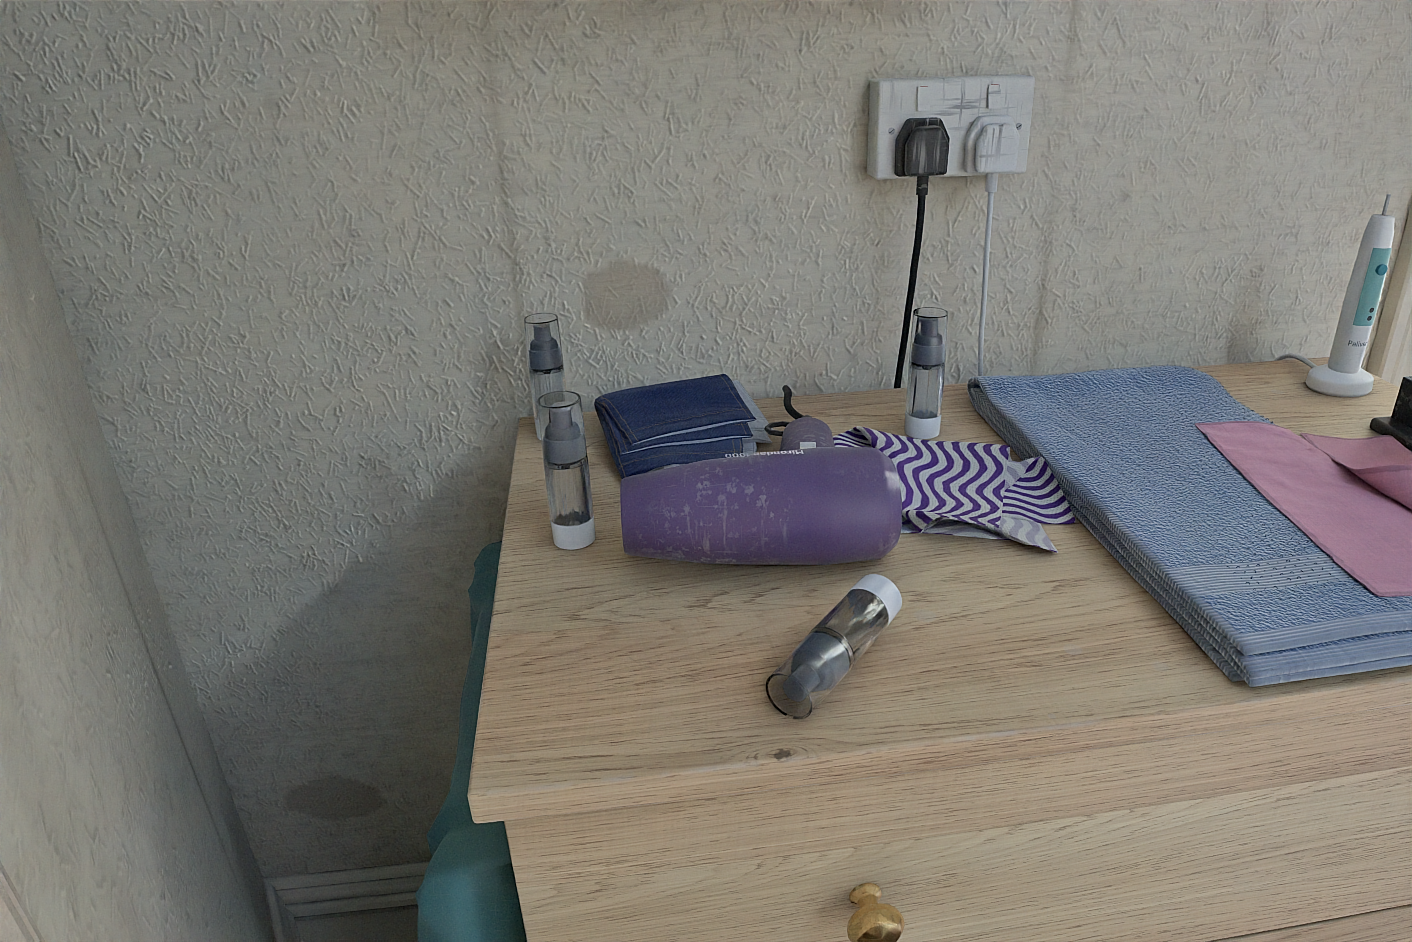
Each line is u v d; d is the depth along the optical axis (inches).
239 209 33.44
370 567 40.52
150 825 23.73
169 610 40.21
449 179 33.94
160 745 28.97
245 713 43.06
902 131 33.48
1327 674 21.17
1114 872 23.76
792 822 21.42
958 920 23.78
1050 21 34.10
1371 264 34.54
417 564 40.75
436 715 44.46
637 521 25.09
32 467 21.99
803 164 35.31
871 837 21.98
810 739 20.43
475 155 33.69
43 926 13.56
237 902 35.58
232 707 42.83
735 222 35.96
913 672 22.34
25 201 31.82
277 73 31.66
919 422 33.72
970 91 33.55
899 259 37.43
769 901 22.52
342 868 48.07
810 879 22.36
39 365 26.49
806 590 25.59
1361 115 37.11
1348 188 38.45
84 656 21.90
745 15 32.76
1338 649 21.42
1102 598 24.78
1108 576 25.70
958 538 27.77
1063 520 28.35
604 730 20.88
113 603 27.96
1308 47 35.64
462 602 41.88
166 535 38.65
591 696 21.92
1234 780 22.81
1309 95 36.49
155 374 35.65
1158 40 34.86
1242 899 25.06
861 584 23.48
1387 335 41.07
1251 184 37.86
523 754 20.27
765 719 21.05
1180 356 40.98
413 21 31.51
